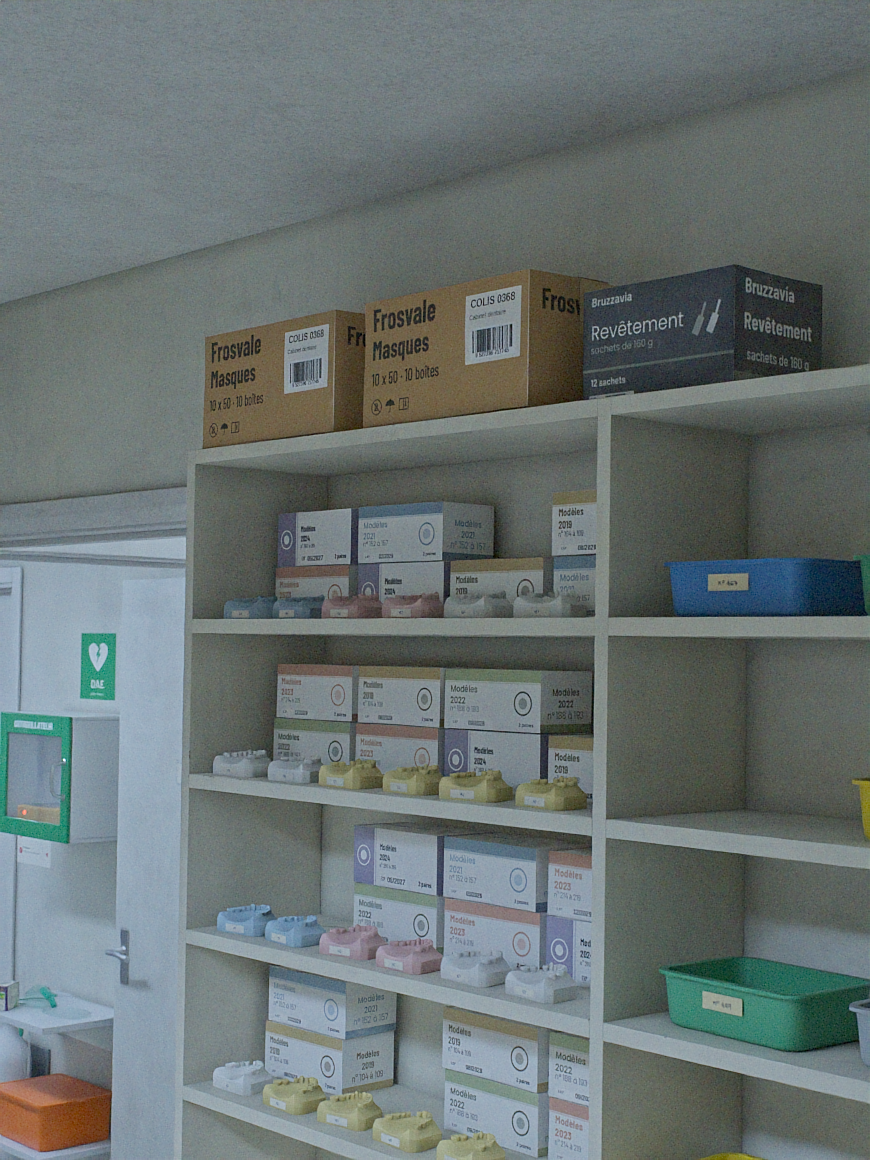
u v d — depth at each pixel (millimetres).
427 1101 2239
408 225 2364
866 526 1817
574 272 2135
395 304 2049
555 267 2159
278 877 2408
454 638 2272
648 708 1816
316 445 2136
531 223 2192
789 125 1905
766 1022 1657
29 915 5629
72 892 5440
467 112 2014
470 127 2071
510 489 2204
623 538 1794
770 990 1806
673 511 1845
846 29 1728
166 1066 4742
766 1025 1658
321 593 2314
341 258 2468
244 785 2223
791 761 1877
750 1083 1903
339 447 2112
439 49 1804
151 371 2817
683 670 1853
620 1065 1781
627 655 1796
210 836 2335
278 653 2413
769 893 1892
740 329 1722
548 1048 2010
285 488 2424
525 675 2034
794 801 1872
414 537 2181
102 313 2932
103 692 5337
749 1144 1901
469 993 1909
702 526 1876
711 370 1735
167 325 2787
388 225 2395
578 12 1693
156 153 2201
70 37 1785
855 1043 1688
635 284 1812
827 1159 1827
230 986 2354
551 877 1992
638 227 2061
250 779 2230
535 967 1911
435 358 1991
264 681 2397
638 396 1757
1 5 1699
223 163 2242
